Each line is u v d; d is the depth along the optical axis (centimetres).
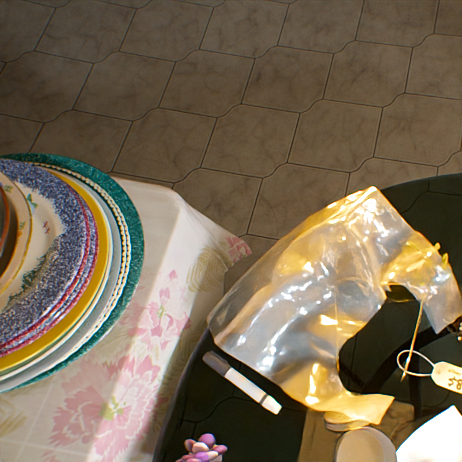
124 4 183.1
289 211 146.8
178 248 58.8
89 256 48.0
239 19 179.9
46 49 174.4
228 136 158.9
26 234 43.8
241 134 159.1
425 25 176.6
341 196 148.6
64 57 173.0
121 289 51.3
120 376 51.0
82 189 53.0
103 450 49.2
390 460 48.3
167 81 168.7
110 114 163.1
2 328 43.7
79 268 46.6
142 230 54.8
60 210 49.0
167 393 61.0
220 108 163.6
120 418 51.4
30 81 168.7
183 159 155.4
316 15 180.1
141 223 55.2
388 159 153.9
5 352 44.8
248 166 153.9
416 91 164.8
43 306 44.3
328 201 148.0
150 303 54.5
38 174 50.6
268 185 150.8
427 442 52.5
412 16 178.6
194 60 172.4
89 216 49.9
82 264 46.8
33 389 50.6
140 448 56.9
